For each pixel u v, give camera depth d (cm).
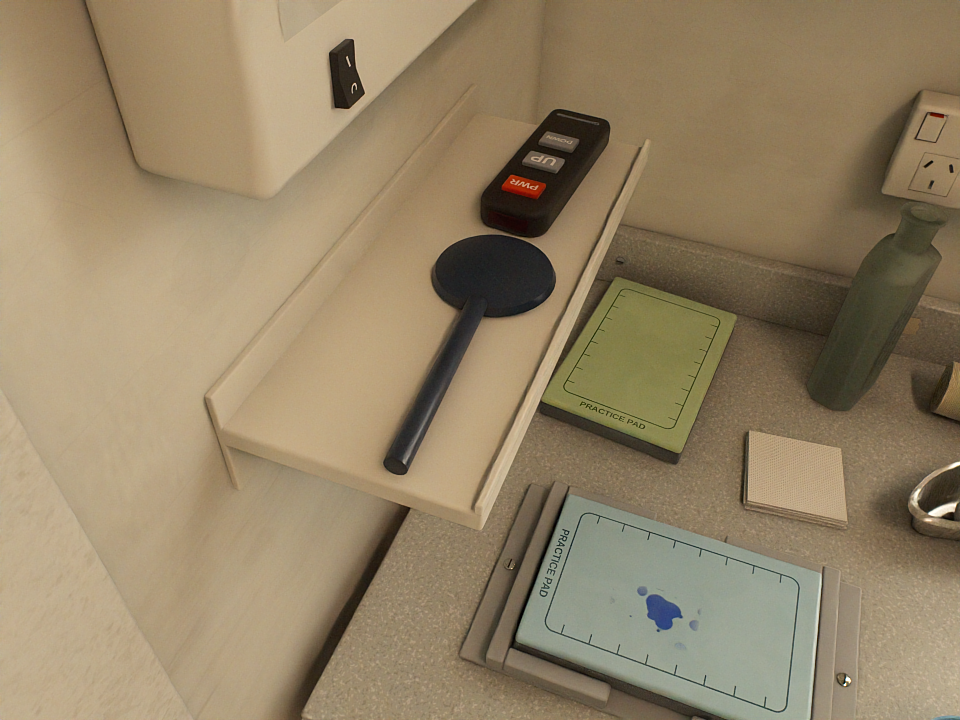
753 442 64.5
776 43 61.3
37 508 24.3
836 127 63.8
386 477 33.1
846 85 61.5
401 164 46.5
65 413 26.1
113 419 28.4
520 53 62.6
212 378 33.7
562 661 50.3
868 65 60.0
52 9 21.5
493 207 44.6
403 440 33.1
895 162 60.7
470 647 52.0
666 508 60.8
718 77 64.5
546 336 39.5
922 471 64.0
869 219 67.9
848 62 60.4
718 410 68.0
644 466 63.6
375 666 51.5
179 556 35.1
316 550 50.2
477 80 54.9
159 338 29.6
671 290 77.8
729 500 61.4
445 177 49.5
